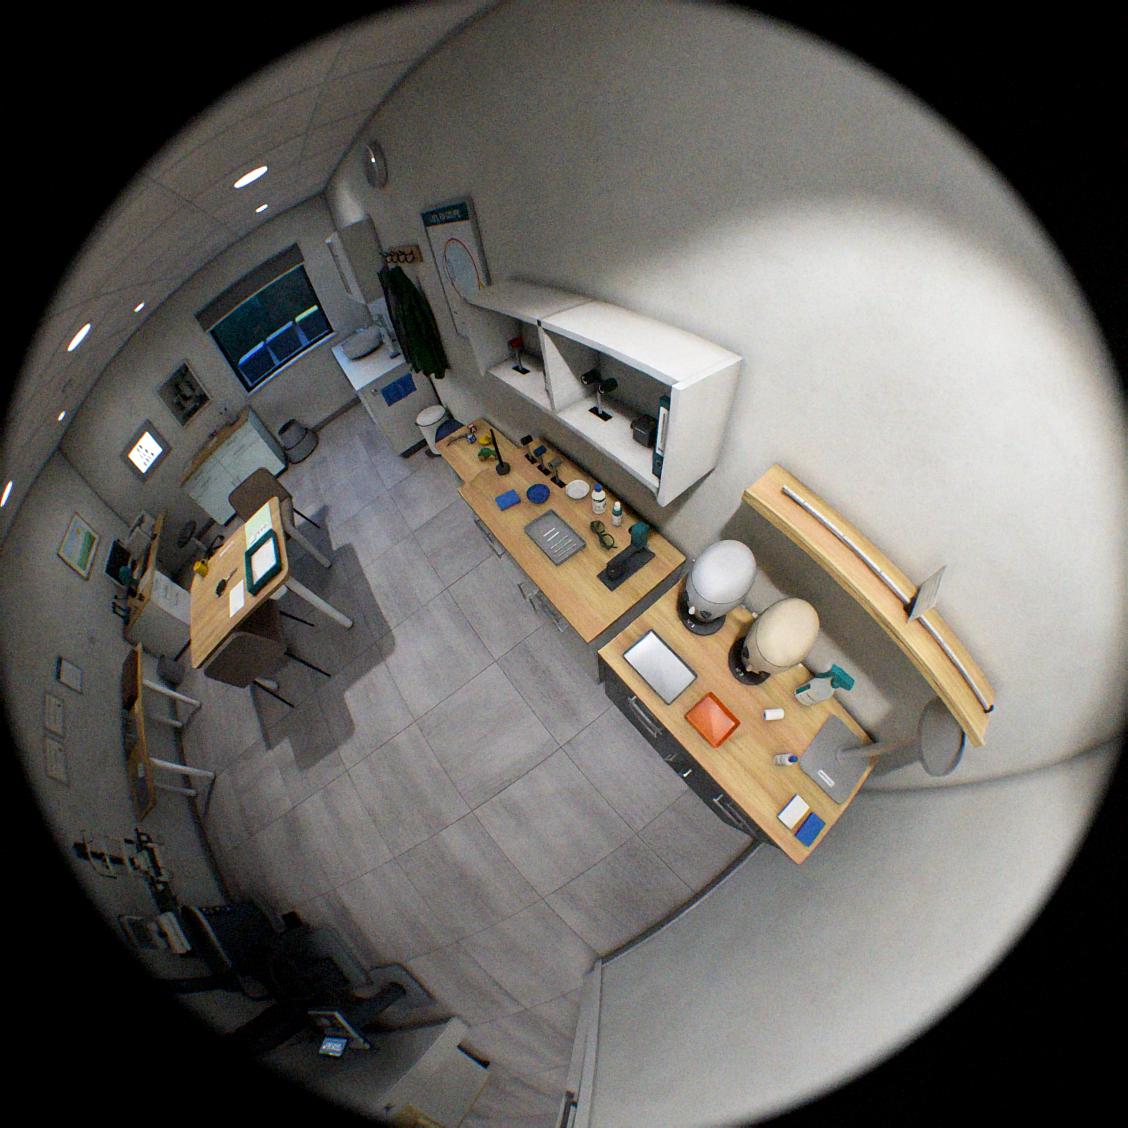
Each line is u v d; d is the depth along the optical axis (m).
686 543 1.147
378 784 1.625
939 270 0.159
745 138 0.209
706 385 0.544
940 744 0.391
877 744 0.608
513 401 1.564
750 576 0.759
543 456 1.479
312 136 0.414
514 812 1.534
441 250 1.067
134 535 1.805
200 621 1.418
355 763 1.687
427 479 2.729
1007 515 0.244
